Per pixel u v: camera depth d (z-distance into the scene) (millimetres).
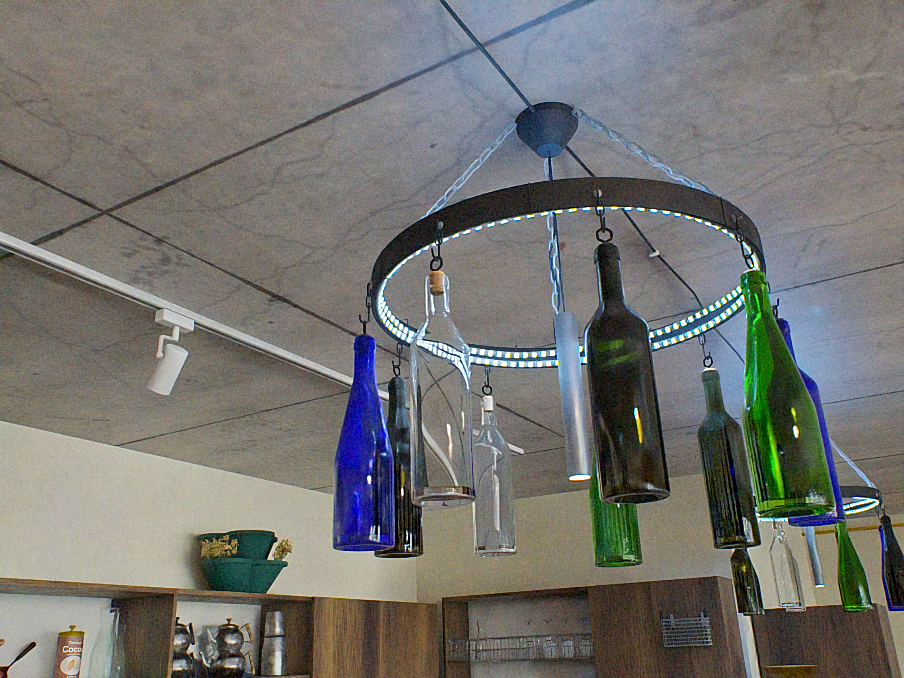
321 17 1183
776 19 1219
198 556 3665
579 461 1192
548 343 2460
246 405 2941
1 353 2379
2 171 1518
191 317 2135
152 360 2477
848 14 1215
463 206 1071
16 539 2966
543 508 4796
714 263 1987
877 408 3279
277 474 4032
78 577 3142
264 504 4095
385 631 4148
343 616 3894
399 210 1700
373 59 1270
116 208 1653
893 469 4461
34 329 2221
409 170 1562
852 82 1363
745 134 1491
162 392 2058
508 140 1482
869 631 3902
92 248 1807
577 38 1242
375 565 4769
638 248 1899
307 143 1469
